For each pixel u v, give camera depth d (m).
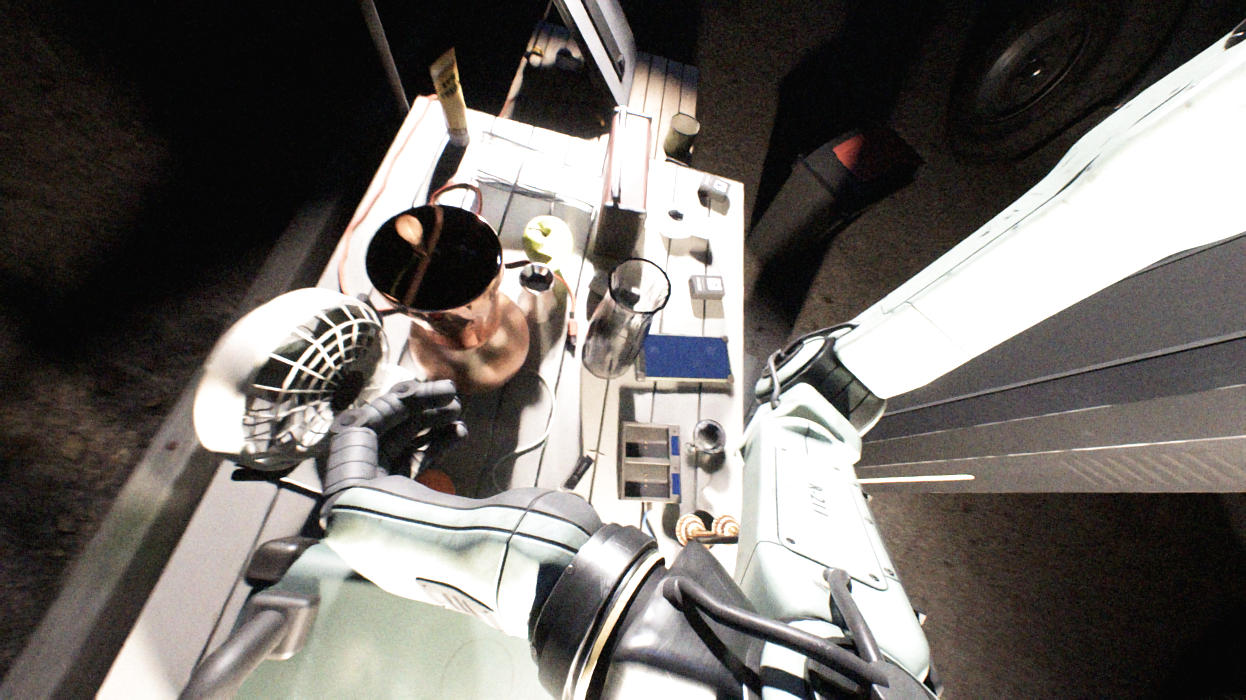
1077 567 1.365
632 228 0.547
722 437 0.530
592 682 0.124
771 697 0.103
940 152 2.201
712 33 2.228
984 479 0.448
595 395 0.533
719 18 2.304
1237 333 0.281
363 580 0.239
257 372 0.268
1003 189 2.177
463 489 0.459
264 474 0.332
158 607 0.371
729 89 2.054
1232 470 0.287
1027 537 1.374
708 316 0.617
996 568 1.308
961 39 2.810
